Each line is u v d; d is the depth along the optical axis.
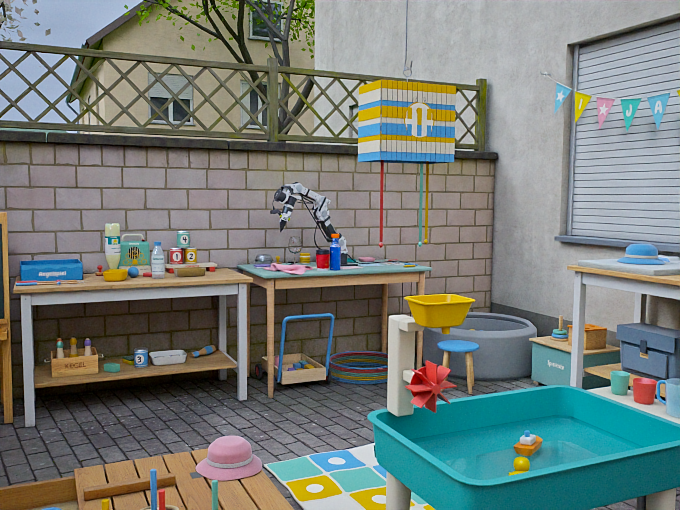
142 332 3.986
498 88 4.894
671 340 3.173
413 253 4.728
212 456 2.235
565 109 4.296
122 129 3.933
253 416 3.468
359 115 2.401
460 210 4.863
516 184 4.743
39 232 3.705
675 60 3.619
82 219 3.791
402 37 6.145
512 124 4.763
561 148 4.325
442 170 4.768
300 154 4.306
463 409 2.148
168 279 3.583
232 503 2.025
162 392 3.873
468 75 5.228
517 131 4.715
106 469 2.268
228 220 4.146
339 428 3.299
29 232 3.684
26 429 3.249
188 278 3.633
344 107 7.346
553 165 4.397
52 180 3.707
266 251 4.268
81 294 3.334
